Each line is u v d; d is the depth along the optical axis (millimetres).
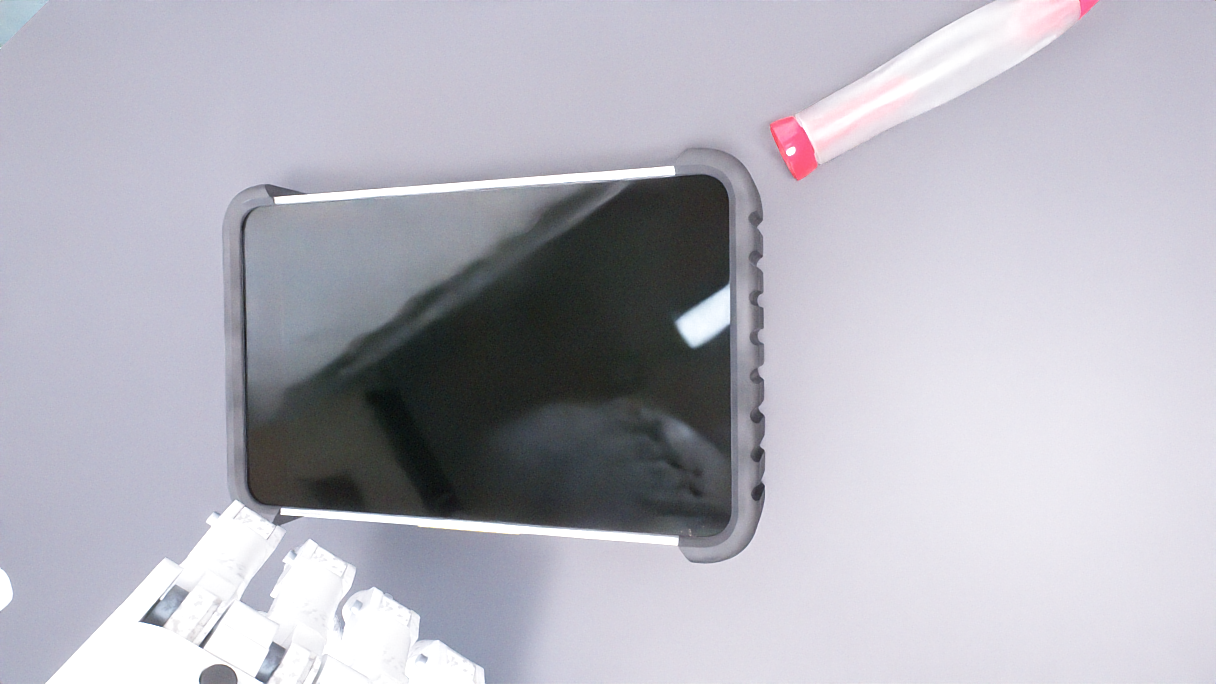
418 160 313
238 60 341
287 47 333
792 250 269
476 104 306
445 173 310
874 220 261
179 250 351
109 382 364
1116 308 239
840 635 264
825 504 266
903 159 258
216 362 345
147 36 356
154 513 356
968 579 252
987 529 250
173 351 352
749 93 273
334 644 216
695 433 245
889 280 259
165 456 354
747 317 235
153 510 356
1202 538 232
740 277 235
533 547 298
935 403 255
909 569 257
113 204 363
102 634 110
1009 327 248
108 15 364
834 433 265
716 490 243
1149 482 237
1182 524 234
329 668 131
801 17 268
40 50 377
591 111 291
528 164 299
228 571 140
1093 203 241
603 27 289
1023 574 247
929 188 255
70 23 371
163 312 354
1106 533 240
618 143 288
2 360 385
